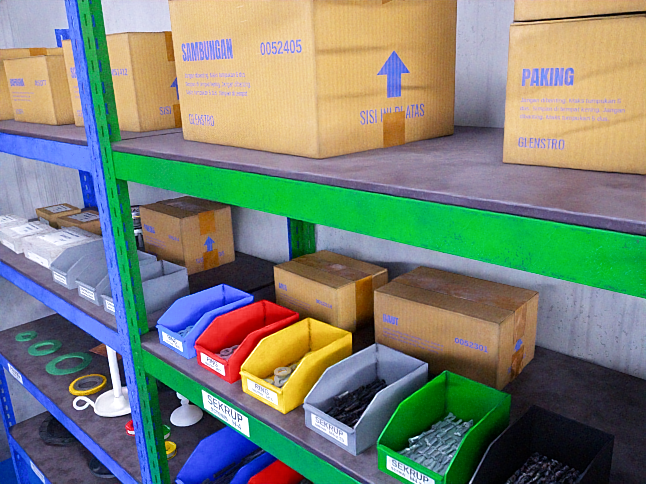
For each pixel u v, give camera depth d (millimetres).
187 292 1374
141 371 1197
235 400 959
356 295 1156
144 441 1282
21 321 2854
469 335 938
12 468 2858
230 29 873
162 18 1729
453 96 950
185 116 1037
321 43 750
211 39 917
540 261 515
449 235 577
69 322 2243
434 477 706
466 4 1043
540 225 507
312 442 844
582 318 1032
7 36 2582
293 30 767
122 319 1201
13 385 2883
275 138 851
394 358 940
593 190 551
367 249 1364
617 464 772
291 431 872
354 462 799
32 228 1877
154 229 1601
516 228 523
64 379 1840
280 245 1593
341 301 1131
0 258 1755
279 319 1138
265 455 1255
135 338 1177
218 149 926
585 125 630
